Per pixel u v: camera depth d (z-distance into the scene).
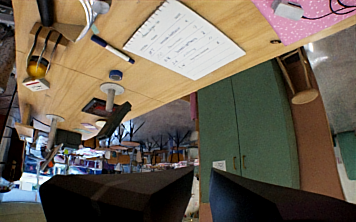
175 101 2.967
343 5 0.258
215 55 0.454
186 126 4.272
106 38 0.401
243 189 0.051
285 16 0.286
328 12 0.276
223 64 0.490
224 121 1.708
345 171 5.462
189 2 0.311
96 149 2.856
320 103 1.381
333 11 0.265
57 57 0.390
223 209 0.066
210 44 0.415
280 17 0.315
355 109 3.166
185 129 4.511
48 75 0.532
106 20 0.347
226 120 1.694
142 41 0.407
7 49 1.005
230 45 0.414
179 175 0.065
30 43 0.325
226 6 0.313
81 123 1.034
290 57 1.717
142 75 0.563
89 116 0.922
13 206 4.365
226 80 1.807
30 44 0.328
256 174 1.333
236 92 1.684
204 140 1.828
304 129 1.467
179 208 0.068
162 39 0.402
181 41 0.409
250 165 1.396
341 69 1.807
